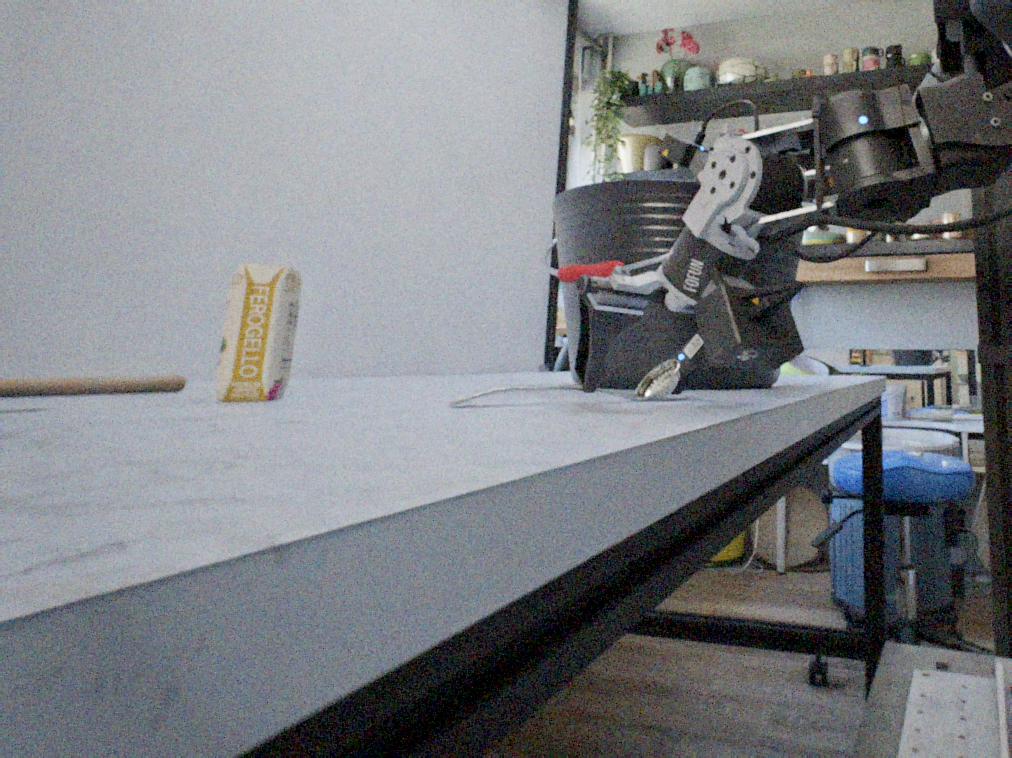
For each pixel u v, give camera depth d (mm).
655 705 1535
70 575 102
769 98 2933
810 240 2688
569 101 1844
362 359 1170
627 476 253
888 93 468
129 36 848
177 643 104
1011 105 434
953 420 2617
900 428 2706
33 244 750
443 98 1391
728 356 434
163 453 230
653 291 498
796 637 1403
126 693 97
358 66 1186
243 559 114
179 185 897
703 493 332
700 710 1514
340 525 134
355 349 1157
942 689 617
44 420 343
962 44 628
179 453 231
